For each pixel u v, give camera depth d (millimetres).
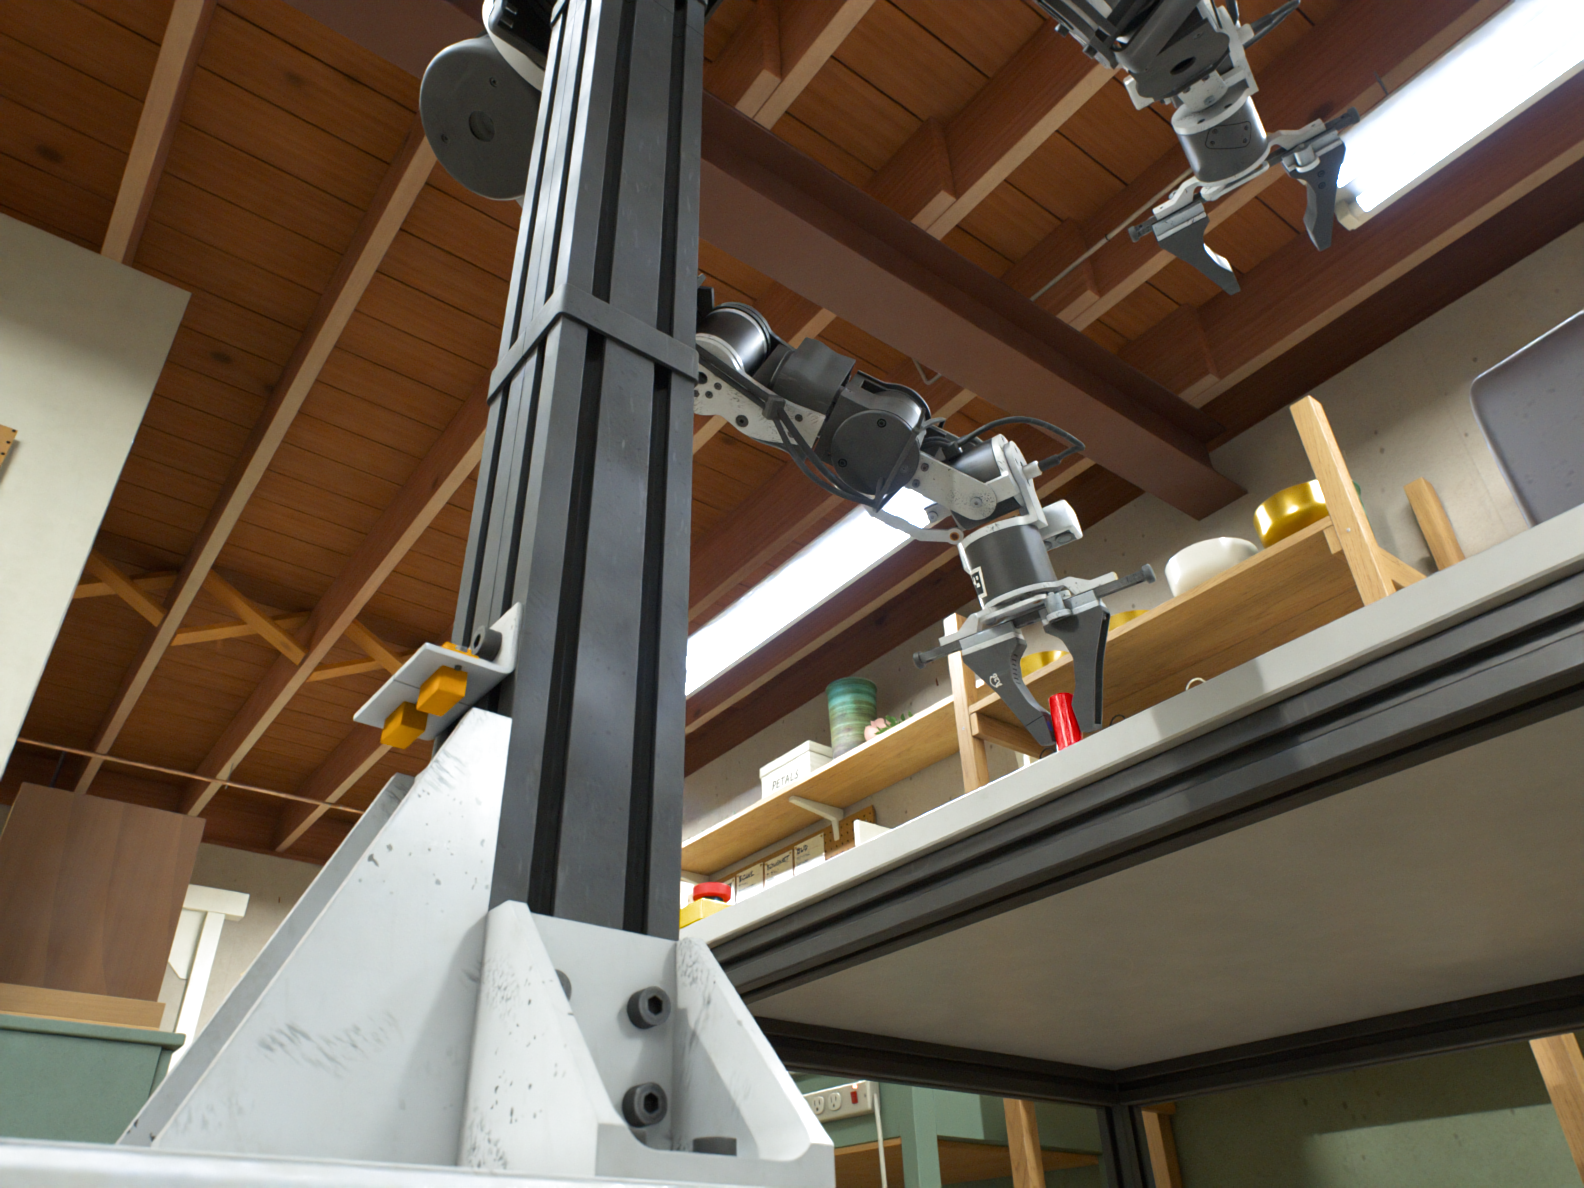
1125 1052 1376
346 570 3379
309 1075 247
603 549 373
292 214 2342
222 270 2464
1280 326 2369
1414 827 751
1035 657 2334
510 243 2410
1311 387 2607
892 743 2917
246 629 3497
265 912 4631
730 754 3912
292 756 4560
